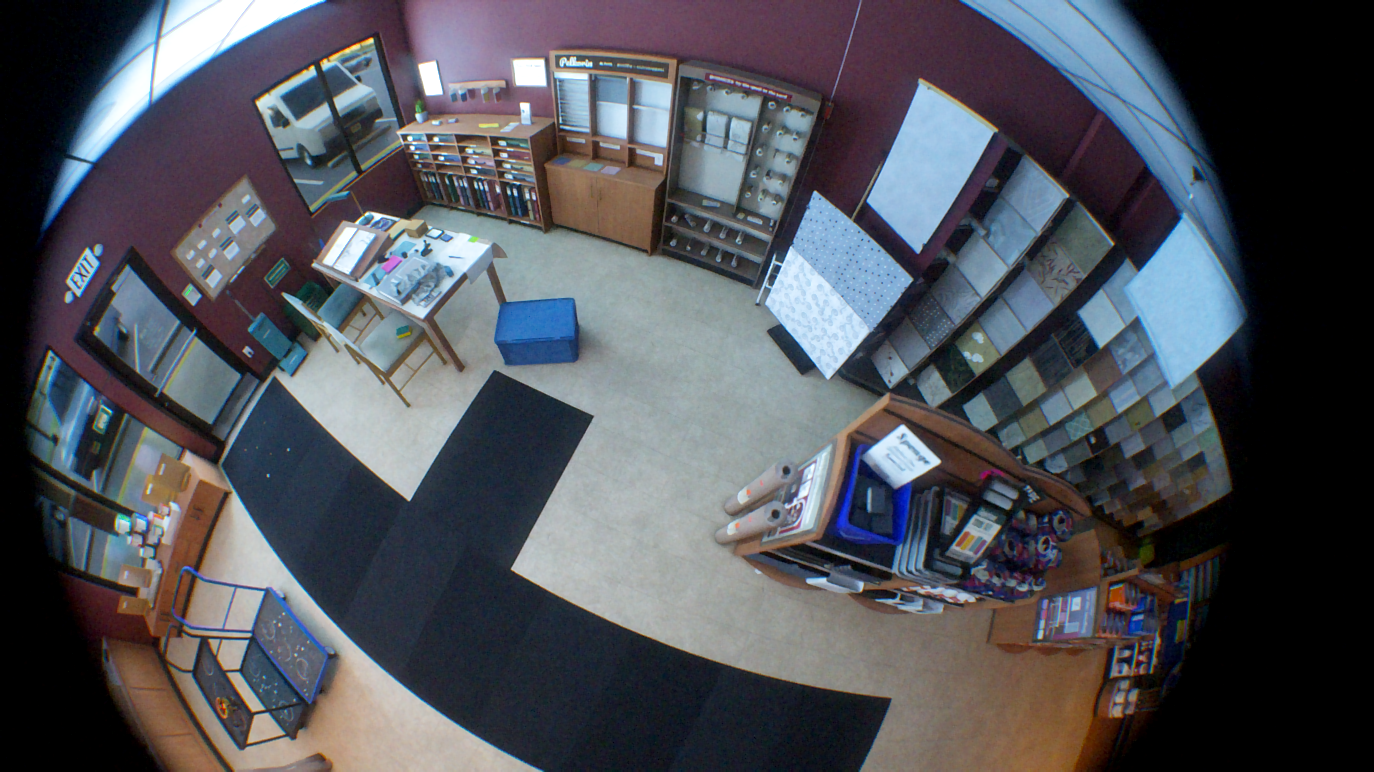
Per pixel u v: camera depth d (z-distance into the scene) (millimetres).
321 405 2533
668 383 2789
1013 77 907
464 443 2469
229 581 1579
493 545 2136
